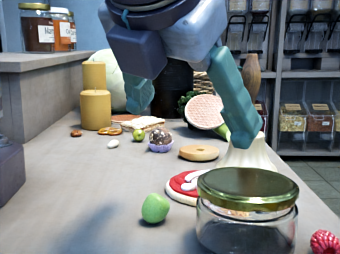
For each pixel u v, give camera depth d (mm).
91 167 564
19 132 688
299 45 3174
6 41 3366
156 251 343
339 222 402
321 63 3052
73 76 1033
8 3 3427
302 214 418
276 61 2933
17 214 417
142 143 694
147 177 523
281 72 2926
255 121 334
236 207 309
